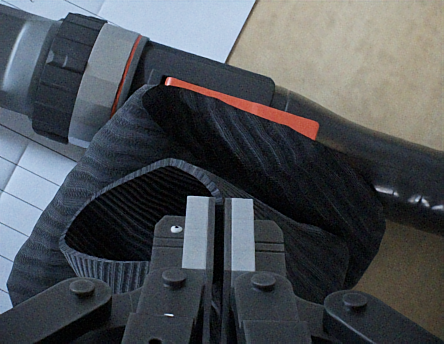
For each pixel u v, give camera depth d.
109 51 0.345
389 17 0.389
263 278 0.251
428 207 0.349
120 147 0.330
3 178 0.372
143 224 0.340
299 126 0.340
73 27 0.349
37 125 0.352
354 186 0.343
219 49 0.384
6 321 0.235
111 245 0.341
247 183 0.344
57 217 0.347
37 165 0.373
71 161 0.374
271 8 0.388
